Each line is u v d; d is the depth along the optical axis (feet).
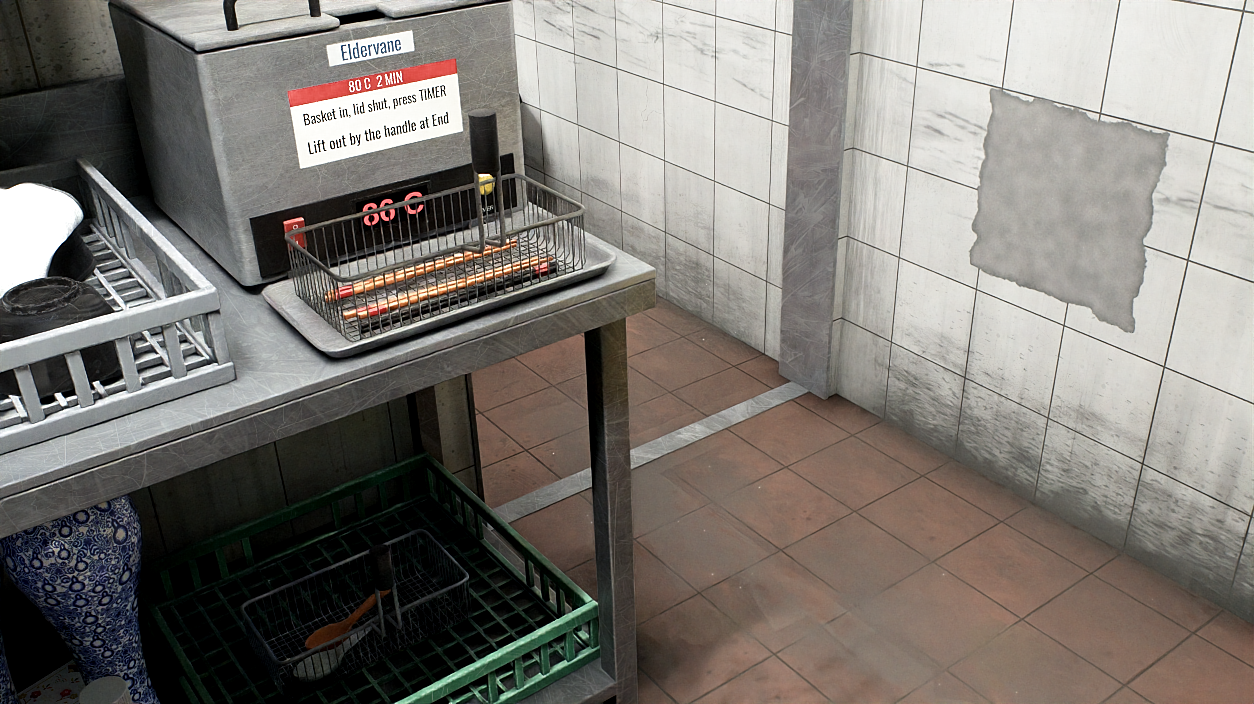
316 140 4.110
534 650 5.477
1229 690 6.119
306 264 4.261
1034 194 6.875
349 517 6.444
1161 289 6.386
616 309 4.287
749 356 9.470
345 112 4.136
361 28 4.056
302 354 3.804
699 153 9.393
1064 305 6.942
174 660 5.243
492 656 4.993
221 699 5.205
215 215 4.174
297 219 4.152
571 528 7.509
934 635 6.544
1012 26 6.651
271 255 4.166
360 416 6.394
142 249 4.623
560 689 5.251
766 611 6.760
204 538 6.098
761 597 6.867
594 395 4.617
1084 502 7.270
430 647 5.514
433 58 4.262
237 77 3.864
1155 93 6.070
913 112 7.441
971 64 6.962
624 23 9.689
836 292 8.452
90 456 3.301
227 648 5.490
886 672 6.301
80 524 4.129
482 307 3.996
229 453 3.557
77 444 3.356
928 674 6.280
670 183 9.846
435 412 6.406
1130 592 6.818
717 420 8.600
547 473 8.069
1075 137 6.534
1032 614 6.675
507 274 4.261
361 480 6.199
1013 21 6.636
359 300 4.145
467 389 6.754
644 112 9.841
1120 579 6.922
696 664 6.396
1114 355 6.763
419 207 4.449
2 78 4.740
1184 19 5.827
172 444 3.434
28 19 4.716
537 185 4.389
